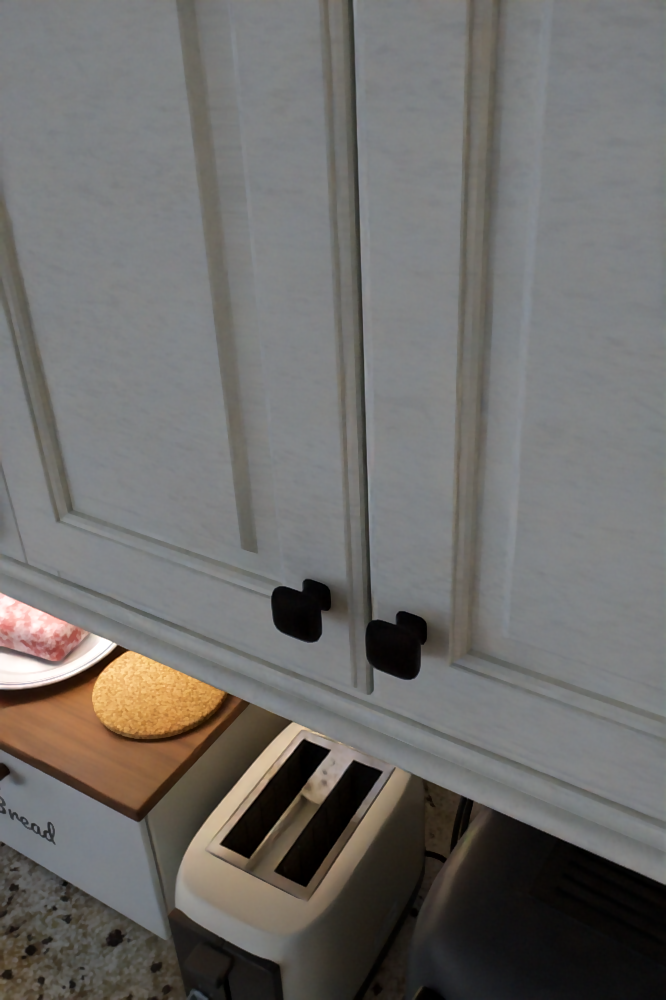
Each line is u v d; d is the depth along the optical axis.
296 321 0.437
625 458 0.377
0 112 0.483
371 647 0.476
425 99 0.351
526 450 0.402
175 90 0.415
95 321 0.519
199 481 0.535
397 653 0.466
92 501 0.619
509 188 0.360
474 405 0.411
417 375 0.413
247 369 0.483
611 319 0.353
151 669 0.990
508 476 0.423
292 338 0.444
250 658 0.618
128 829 0.865
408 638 0.462
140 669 0.990
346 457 0.464
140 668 0.992
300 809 0.866
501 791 0.528
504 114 0.349
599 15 0.306
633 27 0.302
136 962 0.937
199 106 0.416
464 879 0.644
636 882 0.631
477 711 0.495
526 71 0.335
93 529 0.624
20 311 0.561
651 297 0.341
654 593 0.400
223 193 0.437
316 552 0.506
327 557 0.503
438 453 0.428
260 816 0.897
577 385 0.374
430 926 0.625
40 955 0.948
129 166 0.451
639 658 0.421
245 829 0.875
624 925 0.603
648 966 0.578
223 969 0.758
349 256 0.409
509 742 0.492
